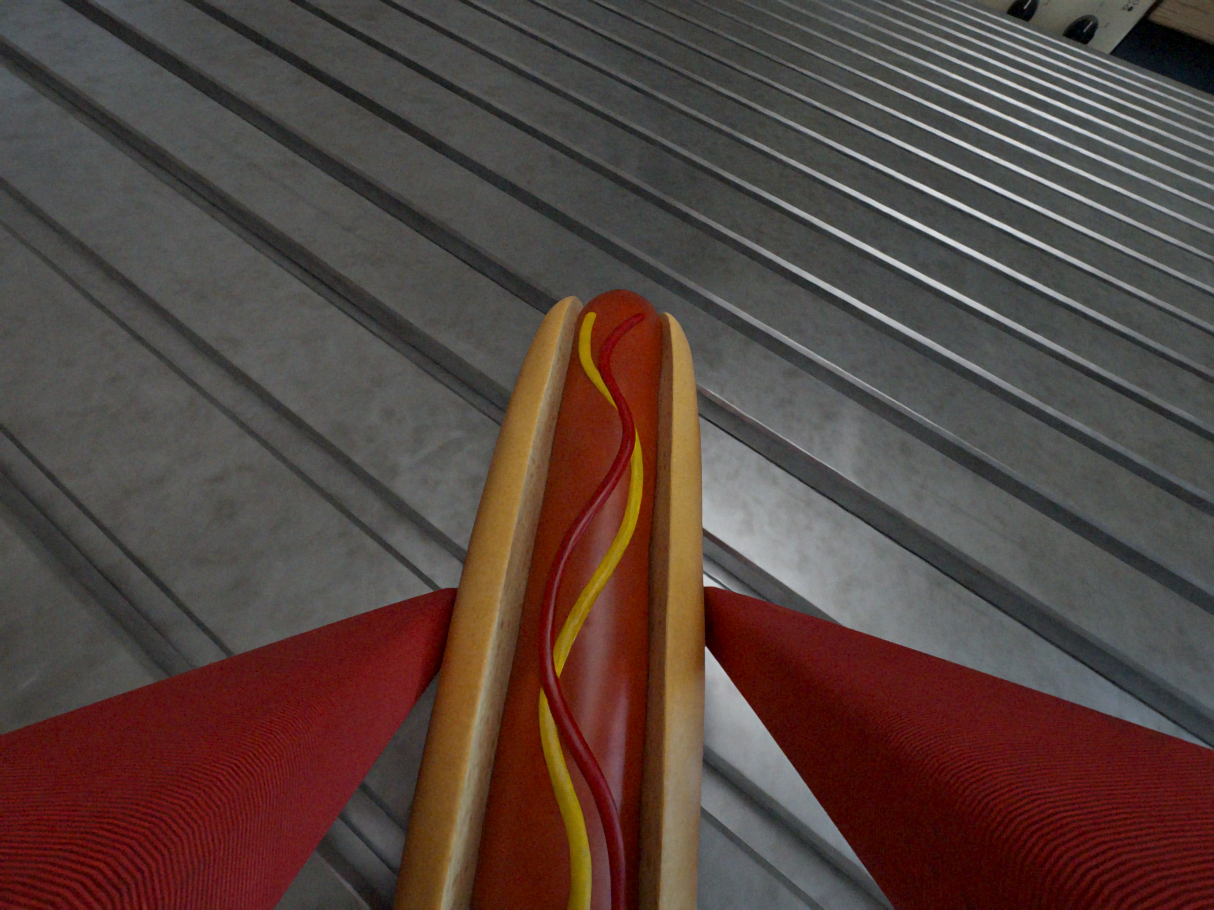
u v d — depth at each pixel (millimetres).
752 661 64
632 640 71
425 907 52
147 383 111
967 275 198
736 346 151
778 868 92
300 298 132
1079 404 165
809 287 181
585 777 59
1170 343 196
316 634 59
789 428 137
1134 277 222
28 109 155
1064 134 312
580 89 229
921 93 308
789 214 206
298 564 96
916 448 141
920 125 281
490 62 229
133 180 146
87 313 118
